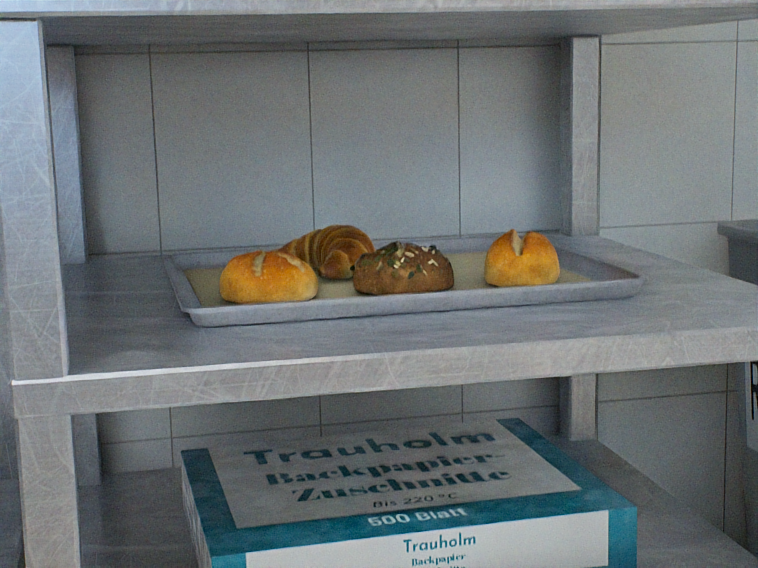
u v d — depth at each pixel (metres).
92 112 1.485
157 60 1.491
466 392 1.651
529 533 1.150
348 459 1.340
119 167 1.503
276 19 0.937
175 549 1.276
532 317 1.056
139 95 1.493
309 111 1.541
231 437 1.591
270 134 1.536
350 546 1.106
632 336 0.976
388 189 1.580
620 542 1.176
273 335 1.007
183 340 0.997
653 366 0.982
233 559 1.080
